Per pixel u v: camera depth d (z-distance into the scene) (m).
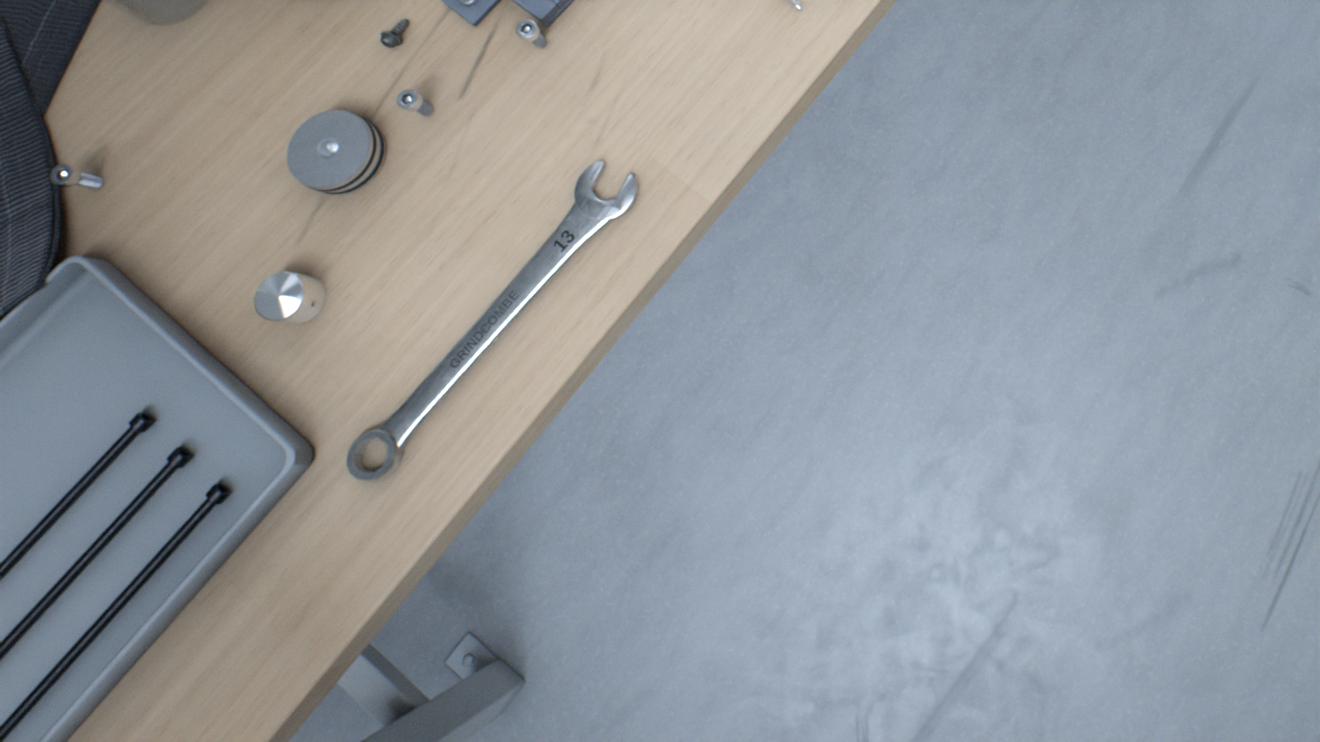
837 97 1.447
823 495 1.279
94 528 0.479
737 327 1.340
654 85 0.561
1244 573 1.266
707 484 1.278
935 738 1.198
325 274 0.522
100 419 0.494
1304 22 1.509
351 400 0.503
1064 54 1.479
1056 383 1.331
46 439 0.490
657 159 0.548
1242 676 1.230
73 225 0.526
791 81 0.564
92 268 0.501
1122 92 1.464
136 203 0.531
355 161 0.524
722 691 1.206
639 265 0.529
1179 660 1.233
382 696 1.023
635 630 1.224
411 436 0.499
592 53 0.566
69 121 0.543
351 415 0.501
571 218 0.531
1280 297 1.377
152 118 0.545
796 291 1.358
